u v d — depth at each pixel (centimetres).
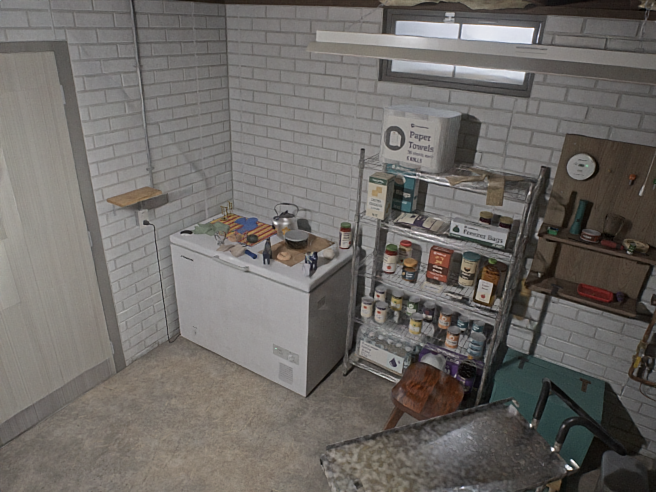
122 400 287.3
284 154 322.6
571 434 243.2
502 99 236.7
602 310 244.2
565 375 260.3
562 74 136.5
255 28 298.3
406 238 295.9
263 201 348.7
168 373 311.3
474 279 264.7
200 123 314.2
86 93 239.8
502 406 172.7
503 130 241.9
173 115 293.0
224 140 338.3
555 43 215.5
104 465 244.6
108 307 288.7
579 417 150.1
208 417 278.6
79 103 238.1
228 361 325.2
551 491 231.4
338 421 280.5
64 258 254.2
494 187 218.2
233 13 302.9
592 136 221.3
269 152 328.9
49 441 256.3
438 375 258.9
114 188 269.9
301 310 268.2
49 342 259.5
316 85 290.7
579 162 221.3
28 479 234.2
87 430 264.9
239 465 249.3
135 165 278.7
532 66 141.3
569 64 137.3
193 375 310.8
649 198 214.6
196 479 240.2
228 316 306.3
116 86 253.7
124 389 295.9
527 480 144.0
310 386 296.5
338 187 309.1
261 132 326.3
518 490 138.6
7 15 198.6
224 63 317.6
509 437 159.4
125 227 284.6
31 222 232.7
